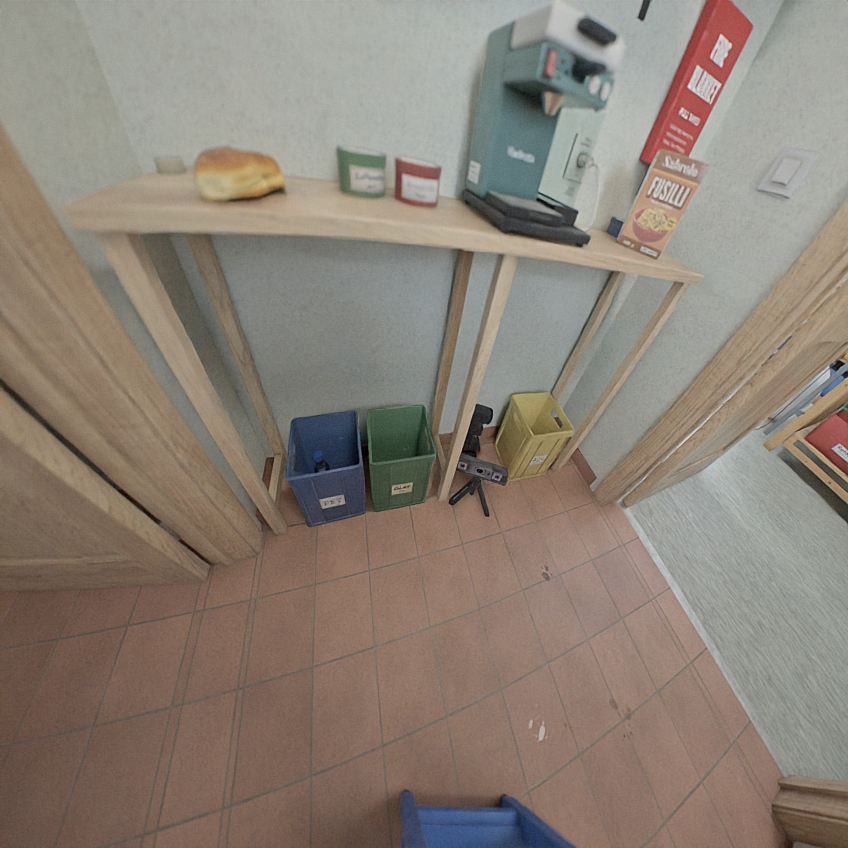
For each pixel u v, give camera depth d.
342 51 0.429
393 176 0.573
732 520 1.287
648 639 0.875
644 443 0.987
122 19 0.330
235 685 0.643
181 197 0.330
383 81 0.470
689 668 0.829
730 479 1.494
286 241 0.590
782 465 1.687
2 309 0.270
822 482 1.646
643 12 0.486
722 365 0.729
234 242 0.558
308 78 0.438
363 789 0.572
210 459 0.613
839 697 0.803
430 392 1.052
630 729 0.710
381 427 1.027
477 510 1.105
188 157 0.450
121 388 0.386
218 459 0.667
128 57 0.354
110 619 0.663
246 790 0.534
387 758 0.613
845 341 0.837
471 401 0.744
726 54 0.538
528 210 0.454
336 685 0.686
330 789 0.562
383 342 0.844
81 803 0.459
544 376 1.204
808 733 0.729
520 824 0.488
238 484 0.767
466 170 0.606
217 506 0.638
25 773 0.459
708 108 0.609
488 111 0.464
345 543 0.933
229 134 0.450
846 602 1.061
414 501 1.055
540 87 0.372
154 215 0.299
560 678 0.774
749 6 0.516
